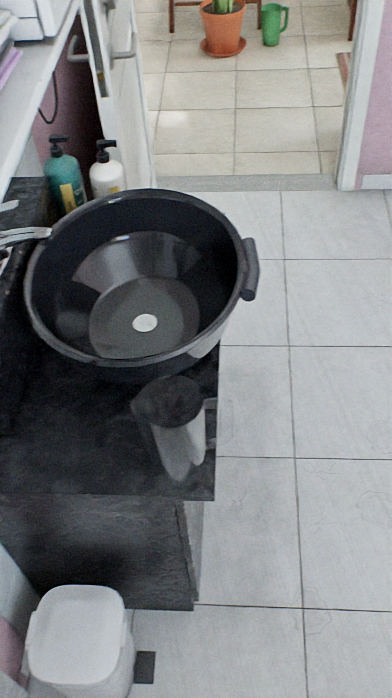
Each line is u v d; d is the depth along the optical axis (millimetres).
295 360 2186
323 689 1535
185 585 1512
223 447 1982
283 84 3389
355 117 2496
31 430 1230
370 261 2479
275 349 2223
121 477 1153
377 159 2651
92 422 1234
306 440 1981
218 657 1594
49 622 1352
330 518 1812
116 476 1155
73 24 1975
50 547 1371
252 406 2074
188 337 1331
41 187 1395
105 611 1361
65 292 1353
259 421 2035
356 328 2263
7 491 1149
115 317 1388
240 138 3083
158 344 1331
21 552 1404
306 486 1881
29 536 1330
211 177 2892
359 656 1577
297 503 1849
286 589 1692
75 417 1244
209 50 3676
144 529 1268
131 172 1952
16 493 1150
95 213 1382
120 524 1256
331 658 1578
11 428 1211
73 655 1306
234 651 1601
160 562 1404
